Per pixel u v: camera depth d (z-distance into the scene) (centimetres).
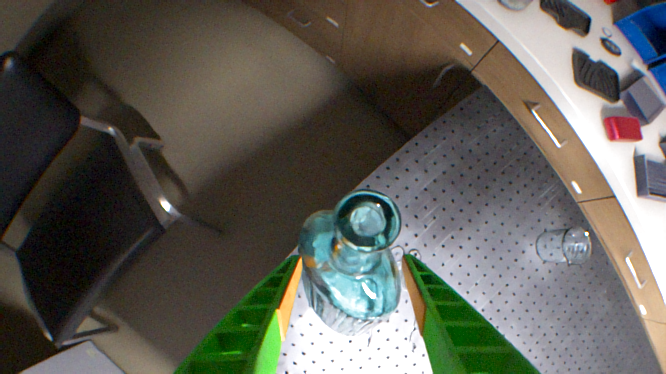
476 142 53.7
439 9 43.9
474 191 56.9
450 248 59.5
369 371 63.2
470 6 37.5
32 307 62.9
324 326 58.5
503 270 63.3
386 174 52.4
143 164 64.0
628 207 58.1
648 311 84.1
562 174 69.5
